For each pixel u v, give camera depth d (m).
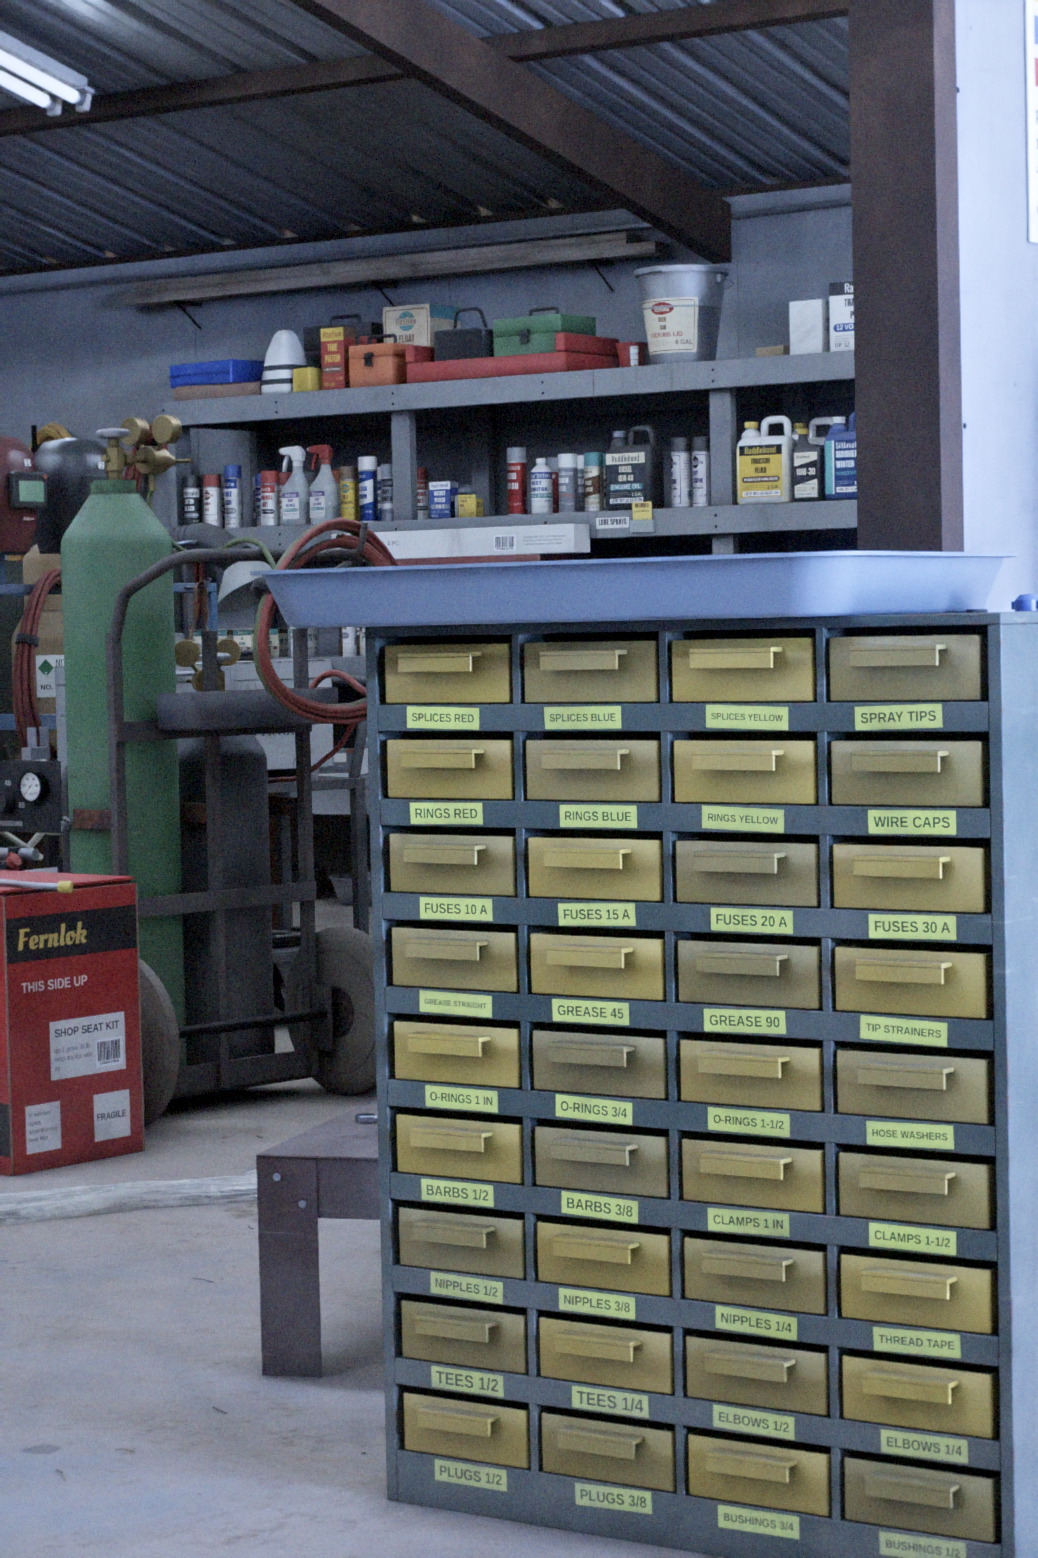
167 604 6.694
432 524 11.190
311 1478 3.839
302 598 3.620
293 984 7.035
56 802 6.940
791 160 10.885
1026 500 4.015
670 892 3.472
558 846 3.548
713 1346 3.474
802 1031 3.387
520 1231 3.611
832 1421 3.393
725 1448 3.473
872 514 3.880
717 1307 3.466
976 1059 3.276
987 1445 3.290
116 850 6.567
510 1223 3.618
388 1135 3.709
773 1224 3.420
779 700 3.384
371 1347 4.525
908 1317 3.336
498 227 11.692
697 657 3.412
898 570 3.392
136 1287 4.974
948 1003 3.290
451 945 3.617
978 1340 3.289
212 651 6.725
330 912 11.341
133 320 12.707
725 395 10.536
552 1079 3.575
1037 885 3.303
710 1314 3.472
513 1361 3.627
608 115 10.668
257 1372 4.390
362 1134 4.505
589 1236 3.556
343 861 12.259
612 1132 3.719
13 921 6.003
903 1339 3.338
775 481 10.433
